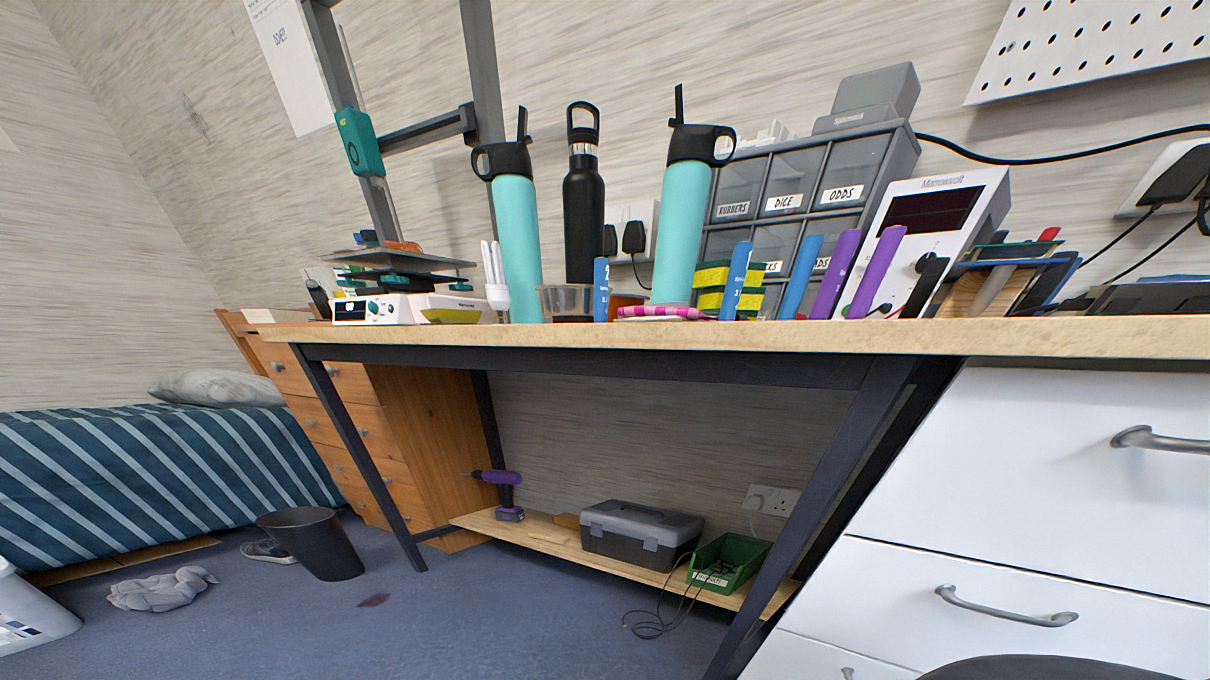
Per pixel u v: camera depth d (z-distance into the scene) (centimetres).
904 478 41.6
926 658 56.2
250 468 140.7
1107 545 36.9
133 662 101.0
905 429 71.6
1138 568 37.0
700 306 56.2
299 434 146.2
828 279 33.7
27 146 121.3
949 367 63.0
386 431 114.1
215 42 92.5
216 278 157.8
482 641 110.3
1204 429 29.3
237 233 133.7
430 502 135.5
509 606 125.4
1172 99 43.6
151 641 108.1
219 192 124.8
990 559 42.9
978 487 38.9
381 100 83.4
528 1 62.9
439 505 138.9
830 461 44.9
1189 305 26.5
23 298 135.1
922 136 51.0
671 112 63.4
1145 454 31.7
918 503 42.6
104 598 125.6
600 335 45.2
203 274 159.8
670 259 58.4
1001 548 41.6
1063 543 38.6
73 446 110.2
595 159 55.8
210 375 141.0
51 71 117.5
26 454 105.1
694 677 99.5
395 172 92.4
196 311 164.1
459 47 71.0
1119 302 27.8
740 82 57.9
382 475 135.0
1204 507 32.1
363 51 78.9
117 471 118.1
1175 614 38.0
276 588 132.3
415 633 112.9
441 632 113.5
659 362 47.2
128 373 160.8
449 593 131.4
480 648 107.8
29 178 124.3
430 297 69.9
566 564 150.2
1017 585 43.3
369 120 66.5
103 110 125.4
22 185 124.1
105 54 110.3
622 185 73.0
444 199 91.1
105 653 103.7
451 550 155.4
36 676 96.3
